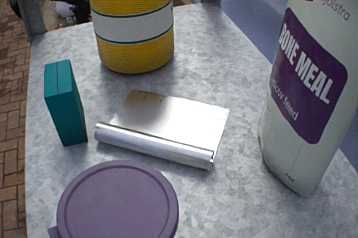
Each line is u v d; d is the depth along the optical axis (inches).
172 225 9.51
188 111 18.23
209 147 16.37
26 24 23.46
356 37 8.85
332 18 9.79
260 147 16.34
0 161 82.35
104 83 20.23
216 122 17.59
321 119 11.07
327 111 10.71
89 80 20.50
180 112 18.19
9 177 78.69
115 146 16.58
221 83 19.99
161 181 10.66
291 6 12.23
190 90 19.57
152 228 9.52
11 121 93.55
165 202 10.17
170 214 9.78
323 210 13.54
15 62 116.55
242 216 13.61
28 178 15.12
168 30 19.54
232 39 23.63
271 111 14.10
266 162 15.25
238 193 14.46
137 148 15.69
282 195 14.27
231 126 17.42
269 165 14.98
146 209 10.00
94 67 21.49
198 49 22.71
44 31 25.38
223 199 14.26
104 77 20.67
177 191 14.63
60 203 10.03
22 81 107.87
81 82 20.38
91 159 15.99
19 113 96.19
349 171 14.98
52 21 67.89
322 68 10.43
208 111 18.20
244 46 22.95
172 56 22.14
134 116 18.03
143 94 19.32
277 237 12.79
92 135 17.14
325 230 12.81
